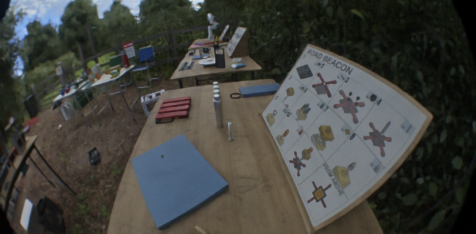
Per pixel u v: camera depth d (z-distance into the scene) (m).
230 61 1.304
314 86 0.376
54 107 2.849
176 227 0.266
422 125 0.105
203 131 0.543
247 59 1.336
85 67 3.054
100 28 12.249
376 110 0.201
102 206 0.857
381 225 0.345
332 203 0.221
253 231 0.259
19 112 2.064
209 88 0.847
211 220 0.285
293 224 0.259
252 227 0.267
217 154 0.451
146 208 0.298
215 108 0.510
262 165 0.407
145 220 0.271
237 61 1.291
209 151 0.463
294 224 0.259
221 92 0.794
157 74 3.612
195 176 0.367
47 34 5.261
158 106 0.719
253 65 1.169
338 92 0.299
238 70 1.083
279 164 0.404
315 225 0.227
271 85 0.793
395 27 0.671
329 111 0.310
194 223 0.277
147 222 0.267
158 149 0.450
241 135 0.515
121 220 0.257
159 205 0.294
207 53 1.687
